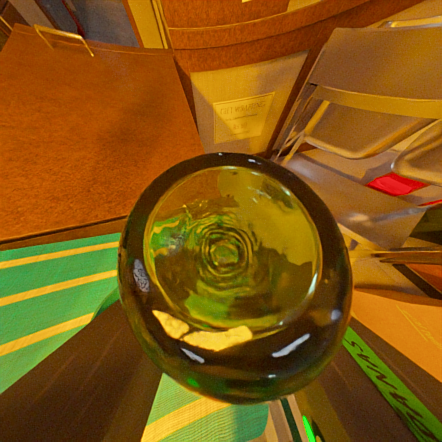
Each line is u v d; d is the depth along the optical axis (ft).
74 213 0.890
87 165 1.094
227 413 0.524
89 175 1.046
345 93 1.880
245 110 3.278
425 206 3.204
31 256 0.764
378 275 3.337
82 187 0.990
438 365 2.249
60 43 1.999
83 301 0.664
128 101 1.574
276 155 3.025
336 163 5.128
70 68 1.770
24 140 1.183
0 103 1.364
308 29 2.578
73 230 0.873
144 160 1.143
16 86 1.501
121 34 10.617
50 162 1.091
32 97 1.451
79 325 0.627
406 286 3.272
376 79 1.676
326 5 2.433
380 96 1.753
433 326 2.196
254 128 3.777
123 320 0.171
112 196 0.958
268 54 2.596
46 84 1.574
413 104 1.686
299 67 2.971
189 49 2.262
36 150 1.141
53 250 0.775
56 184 0.996
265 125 3.807
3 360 0.606
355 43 1.622
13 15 4.195
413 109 1.701
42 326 0.636
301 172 3.821
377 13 2.834
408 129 1.922
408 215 3.170
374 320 2.705
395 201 3.340
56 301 0.670
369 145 2.122
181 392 0.539
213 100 2.906
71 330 0.623
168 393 0.540
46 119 1.324
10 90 1.462
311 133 2.469
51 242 0.839
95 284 0.692
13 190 0.963
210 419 0.520
